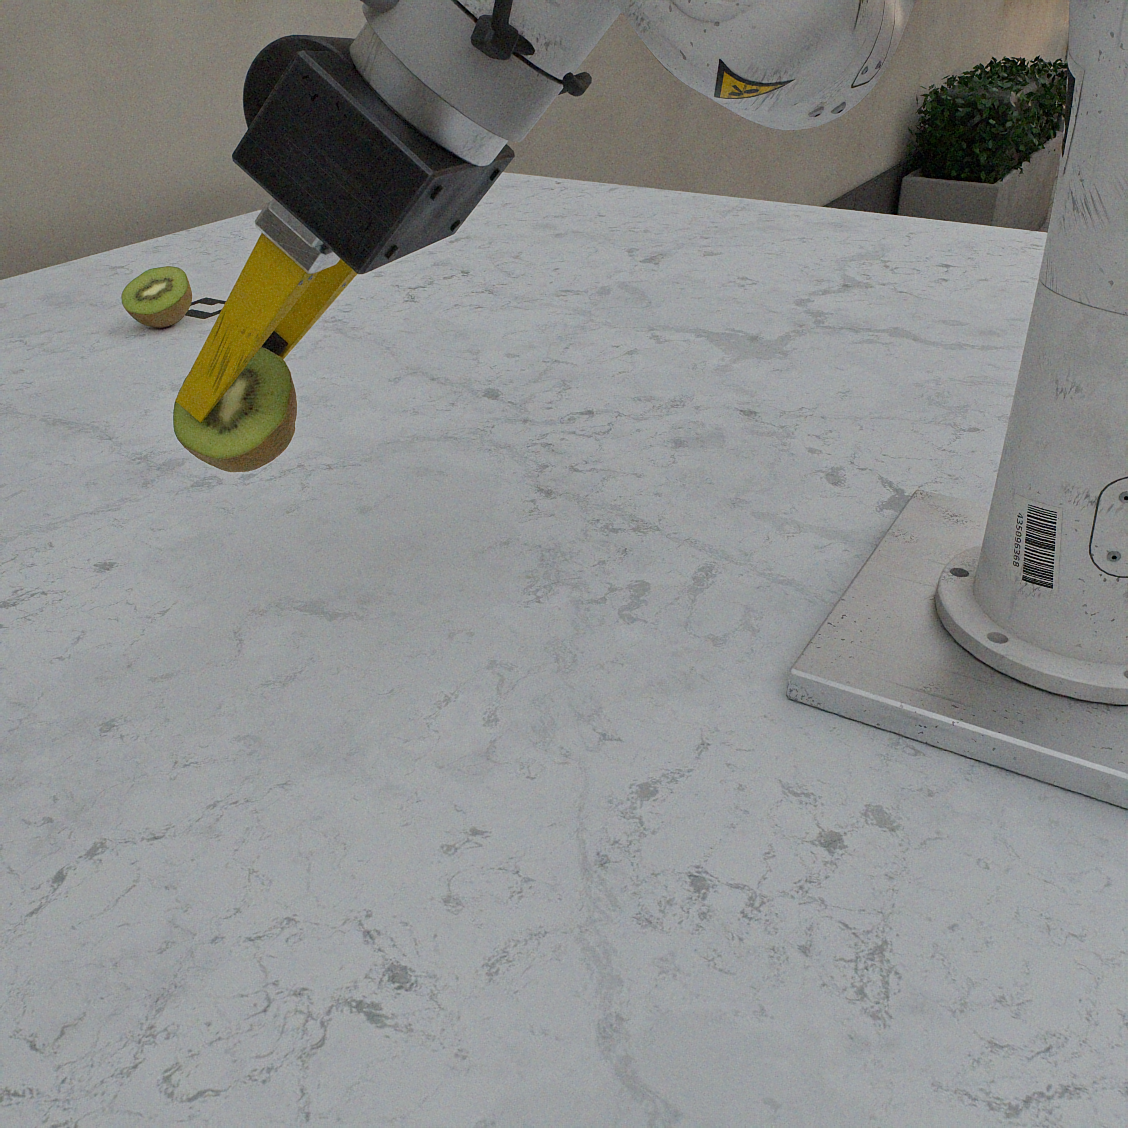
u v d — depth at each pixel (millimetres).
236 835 398
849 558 572
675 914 364
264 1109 304
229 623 522
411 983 341
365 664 492
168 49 1253
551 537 595
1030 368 426
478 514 619
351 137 368
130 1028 327
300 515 620
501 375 816
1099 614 432
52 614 531
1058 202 400
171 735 449
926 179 4009
